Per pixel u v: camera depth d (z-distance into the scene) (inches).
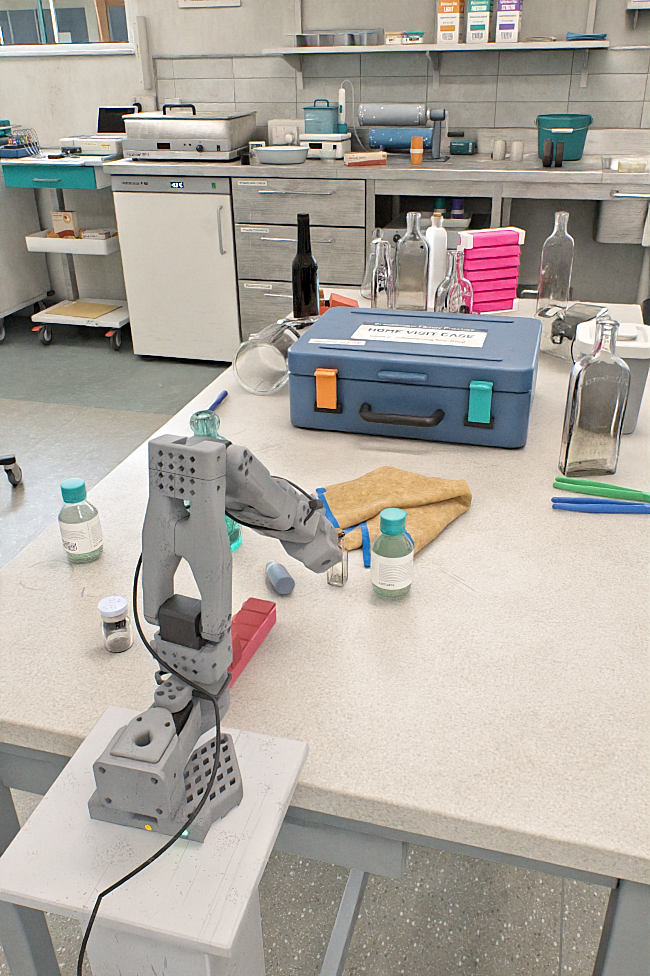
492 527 39.48
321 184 132.48
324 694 29.45
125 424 130.88
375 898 57.00
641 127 136.72
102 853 21.98
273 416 51.98
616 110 136.61
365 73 144.53
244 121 142.87
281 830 30.87
